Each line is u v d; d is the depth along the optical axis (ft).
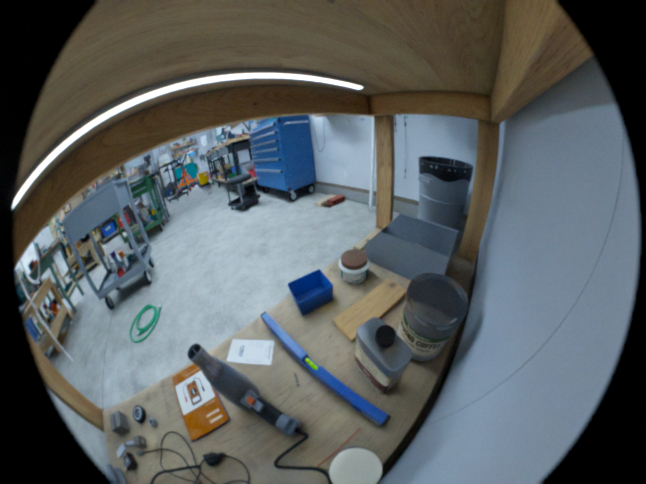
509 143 1.136
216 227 6.055
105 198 1.989
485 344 0.706
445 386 1.026
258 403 0.863
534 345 0.238
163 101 0.713
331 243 4.349
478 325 1.041
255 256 4.201
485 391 0.396
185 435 0.615
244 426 0.849
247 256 4.232
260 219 6.106
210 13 0.244
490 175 1.550
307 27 0.515
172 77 0.518
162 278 3.619
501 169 1.589
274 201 7.603
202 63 0.550
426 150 4.020
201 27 0.292
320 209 6.215
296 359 1.410
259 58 0.737
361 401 0.926
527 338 0.299
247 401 0.846
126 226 2.602
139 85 0.378
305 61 0.919
